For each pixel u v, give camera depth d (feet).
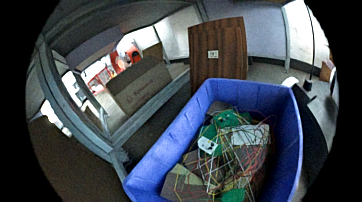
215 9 1.974
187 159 0.893
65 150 0.349
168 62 4.964
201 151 0.894
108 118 3.022
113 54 4.703
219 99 1.382
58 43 0.419
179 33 3.548
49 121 0.284
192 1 1.968
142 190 0.565
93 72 11.520
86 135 0.823
